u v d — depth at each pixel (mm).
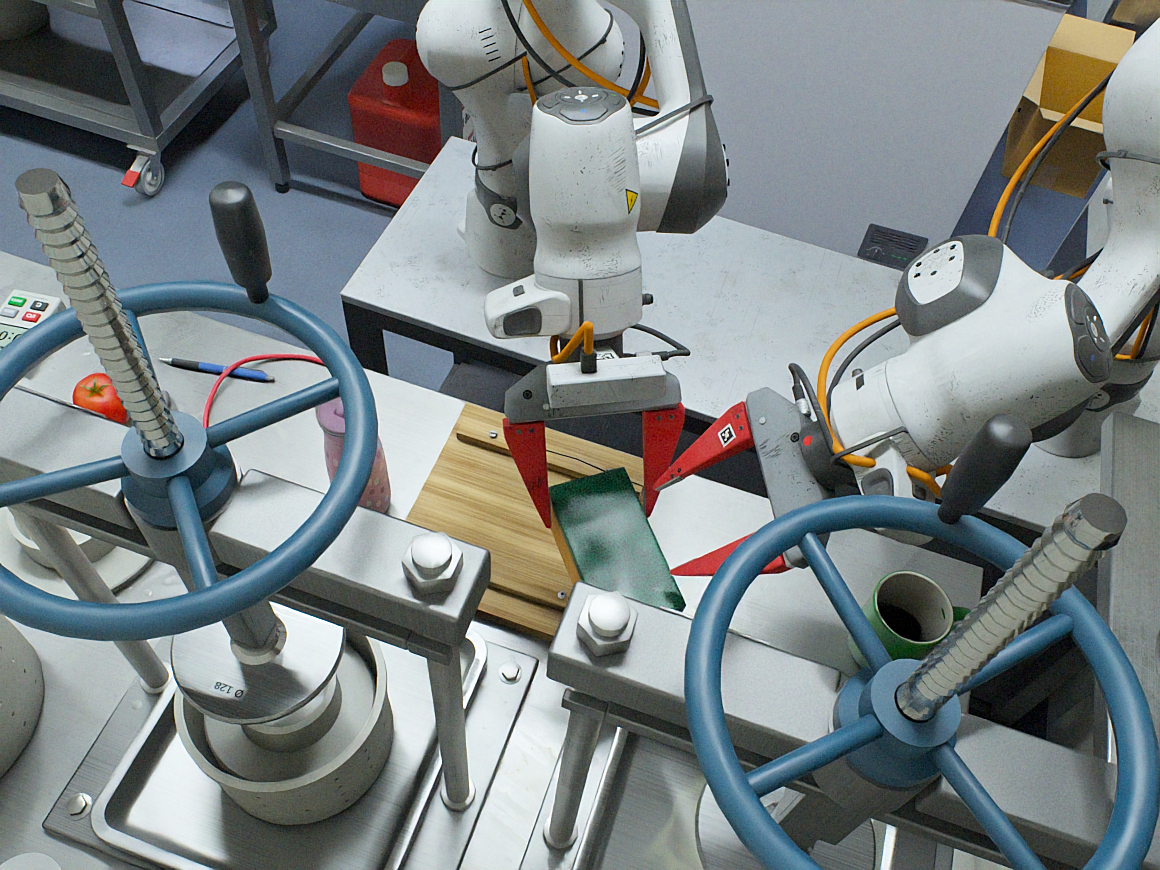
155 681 911
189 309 578
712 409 1326
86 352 1169
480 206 1384
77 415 575
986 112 2121
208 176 2603
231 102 2784
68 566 724
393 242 1461
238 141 2691
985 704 1693
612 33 1165
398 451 1122
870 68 2120
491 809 904
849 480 747
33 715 905
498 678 964
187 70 2579
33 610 453
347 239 2508
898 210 2381
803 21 2082
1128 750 457
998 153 2917
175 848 847
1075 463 1320
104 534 606
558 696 970
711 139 812
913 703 458
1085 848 481
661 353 836
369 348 1476
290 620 742
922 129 2196
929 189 2310
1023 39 1977
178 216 2509
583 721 611
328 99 2824
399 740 919
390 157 2378
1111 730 846
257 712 701
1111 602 919
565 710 962
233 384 1158
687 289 1452
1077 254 2284
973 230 2711
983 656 404
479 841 887
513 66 1168
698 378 1356
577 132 713
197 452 521
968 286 686
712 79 2252
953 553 1732
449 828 880
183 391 1147
